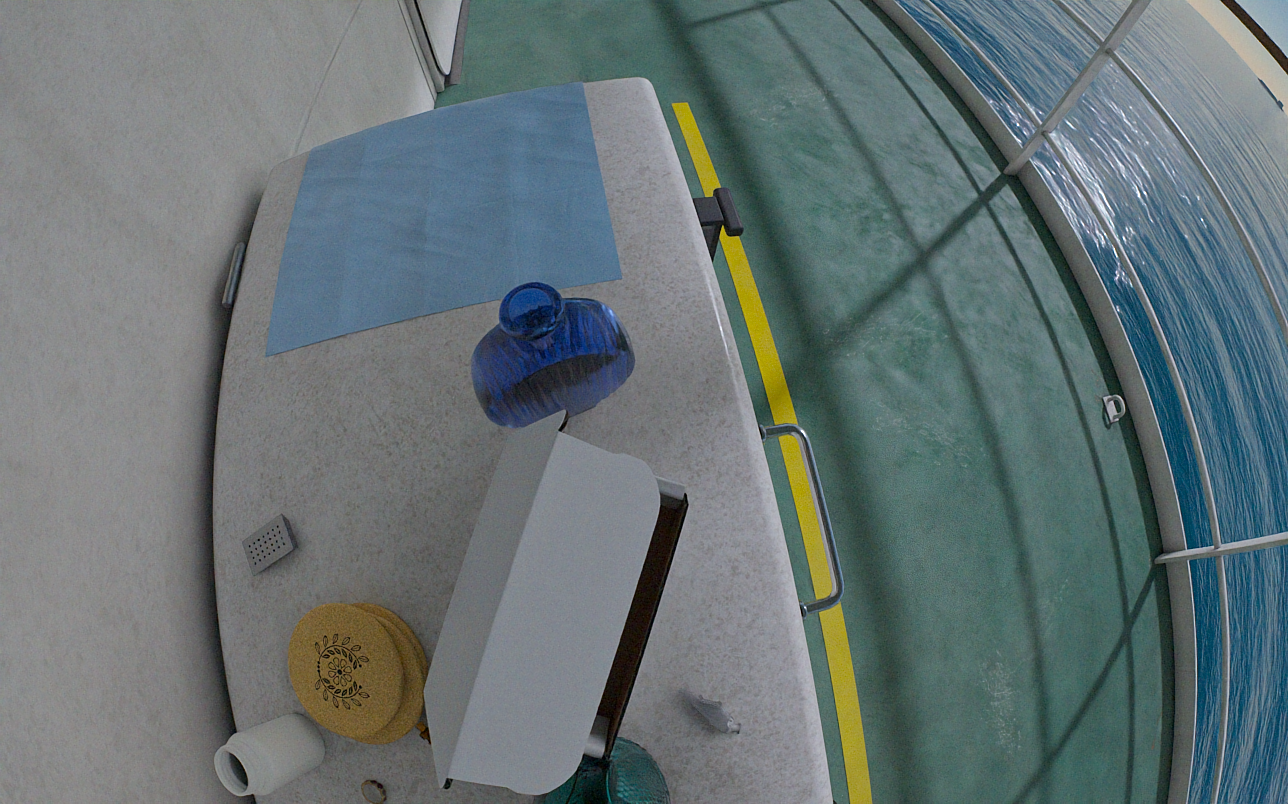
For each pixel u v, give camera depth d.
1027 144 1.125
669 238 0.394
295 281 0.377
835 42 1.447
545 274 0.380
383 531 0.317
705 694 0.292
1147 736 0.732
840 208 1.165
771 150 1.220
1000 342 1.066
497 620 0.162
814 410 0.994
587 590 0.179
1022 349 1.064
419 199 0.403
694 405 0.351
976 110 1.349
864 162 1.228
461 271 0.380
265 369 0.351
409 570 0.310
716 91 1.297
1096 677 0.806
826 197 1.174
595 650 0.177
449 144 0.426
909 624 0.865
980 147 1.307
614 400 0.351
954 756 0.772
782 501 0.937
